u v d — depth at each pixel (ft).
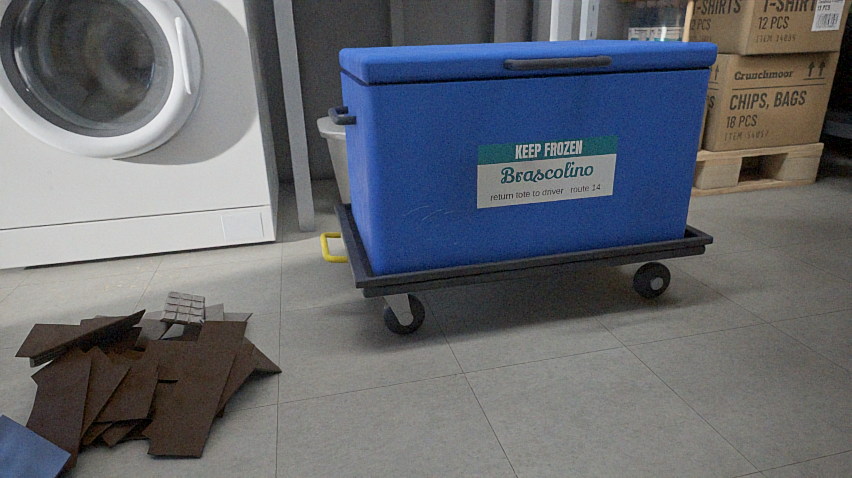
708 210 5.441
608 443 2.461
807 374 2.897
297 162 4.913
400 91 2.751
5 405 2.833
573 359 3.085
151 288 4.101
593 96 3.004
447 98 2.819
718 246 4.569
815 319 3.423
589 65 2.790
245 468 2.378
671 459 2.361
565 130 3.036
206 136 4.397
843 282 3.889
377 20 6.462
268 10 6.158
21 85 3.908
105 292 4.058
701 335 3.284
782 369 2.945
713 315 3.503
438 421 2.629
